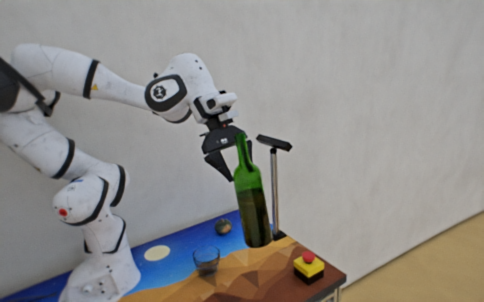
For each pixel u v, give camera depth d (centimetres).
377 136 194.0
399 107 198.0
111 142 111.9
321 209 183.9
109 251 92.3
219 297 92.7
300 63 147.6
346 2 152.8
